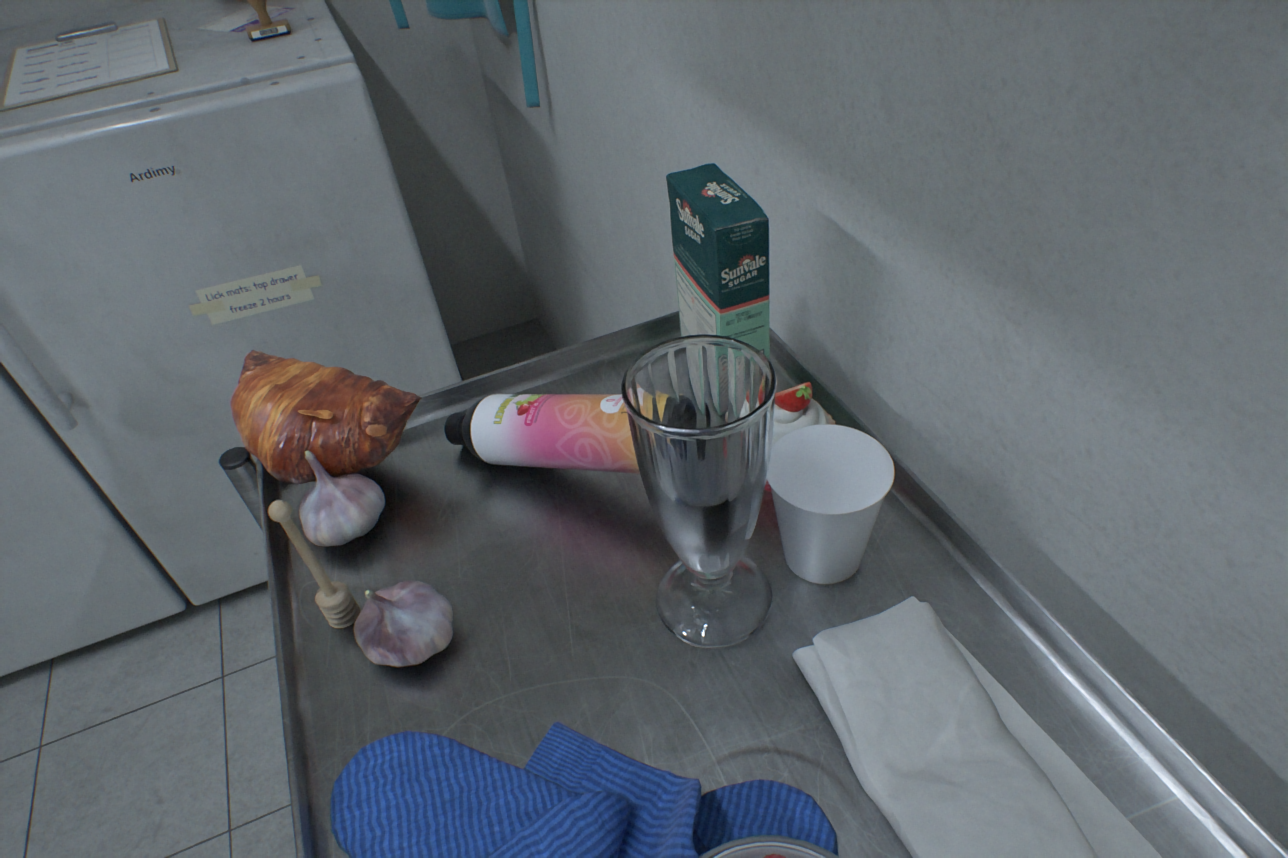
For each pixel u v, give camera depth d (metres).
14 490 1.280
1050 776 0.423
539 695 0.486
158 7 1.458
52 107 1.106
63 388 1.218
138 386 1.261
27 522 1.320
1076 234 0.447
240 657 1.515
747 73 0.722
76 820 1.312
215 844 1.264
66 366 1.201
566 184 1.452
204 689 1.471
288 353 1.326
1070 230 0.450
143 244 1.145
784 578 0.532
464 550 0.574
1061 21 0.411
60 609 1.440
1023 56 0.440
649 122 0.980
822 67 0.615
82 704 1.470
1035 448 0.537
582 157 1.299
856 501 0.467
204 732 1.408
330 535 0.562
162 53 1.227
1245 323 0.375
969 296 0.547
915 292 0.602
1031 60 0.436
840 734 0.441
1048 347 0.496
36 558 1.364
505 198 2.010
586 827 0.399
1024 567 0.592
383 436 0.586
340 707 0.492
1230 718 0.461
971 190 0.512
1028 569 0.588
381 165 1.210
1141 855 0.392
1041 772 0.413
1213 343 0.393
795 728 0.457
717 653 0.496
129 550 1.425
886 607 0.509
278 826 1.276
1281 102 0.330
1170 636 0.483
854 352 0.714
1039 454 0.536
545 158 1.532
